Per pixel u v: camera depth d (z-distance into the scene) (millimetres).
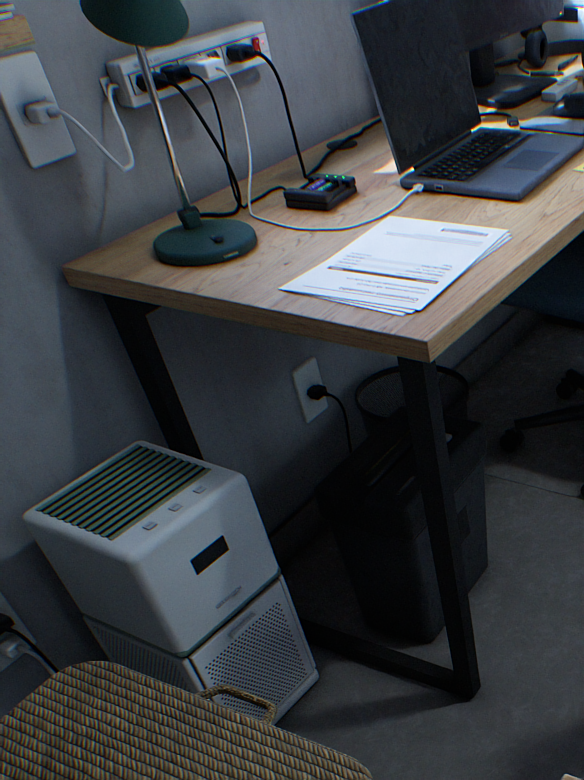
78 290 1251
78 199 1209
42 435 1268
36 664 1381
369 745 1523
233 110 1404
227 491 1245
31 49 1091
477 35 1655
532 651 1678
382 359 2004
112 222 1267
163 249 1190
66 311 1243
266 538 1356
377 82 1298
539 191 1371
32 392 1233
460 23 1601
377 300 1086
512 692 1603
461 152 1472
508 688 1611
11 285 1159
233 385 1592
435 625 1682
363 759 1501
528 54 1928
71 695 845
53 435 1285
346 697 1605
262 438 1709
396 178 1434
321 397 1783
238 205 1311
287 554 1880
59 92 1139
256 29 1359
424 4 1378
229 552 1290
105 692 847
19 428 1232
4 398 1198
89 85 1173
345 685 1626
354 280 1132
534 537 1931
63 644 1418
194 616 1270
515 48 2119
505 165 1416
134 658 1377
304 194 1320
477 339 2393
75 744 801
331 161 1509
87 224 1232
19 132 1100
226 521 1262
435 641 1704
